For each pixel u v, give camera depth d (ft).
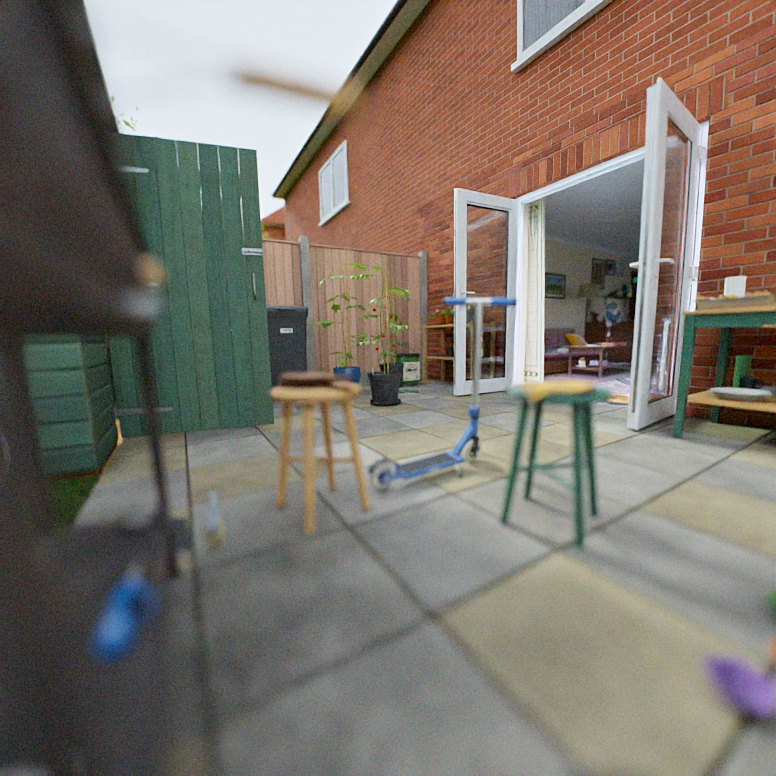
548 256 20.462
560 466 3.741
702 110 7.506
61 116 0.775
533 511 4.057
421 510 4.164
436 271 16.055
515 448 3.661
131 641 1.601
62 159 0.764
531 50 10.638
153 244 6.883
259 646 2.310
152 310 1.802
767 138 6.684
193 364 7.427
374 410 10.032
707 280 7.822
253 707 1.921
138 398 7.155
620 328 22.666
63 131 0.785
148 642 1.597
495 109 12.334
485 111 12.724
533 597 2.707
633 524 3.704
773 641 2.028
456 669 2.127
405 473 4.813
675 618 2.431
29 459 0.509
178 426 7.485
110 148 1.245
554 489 4.622
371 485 4.906
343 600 2.738
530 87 11.066
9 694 0.484
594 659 2.149
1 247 0.432
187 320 7.276
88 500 4.542
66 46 0.791
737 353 7.482
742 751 1.593
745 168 7.029
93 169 1.101
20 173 0.513
